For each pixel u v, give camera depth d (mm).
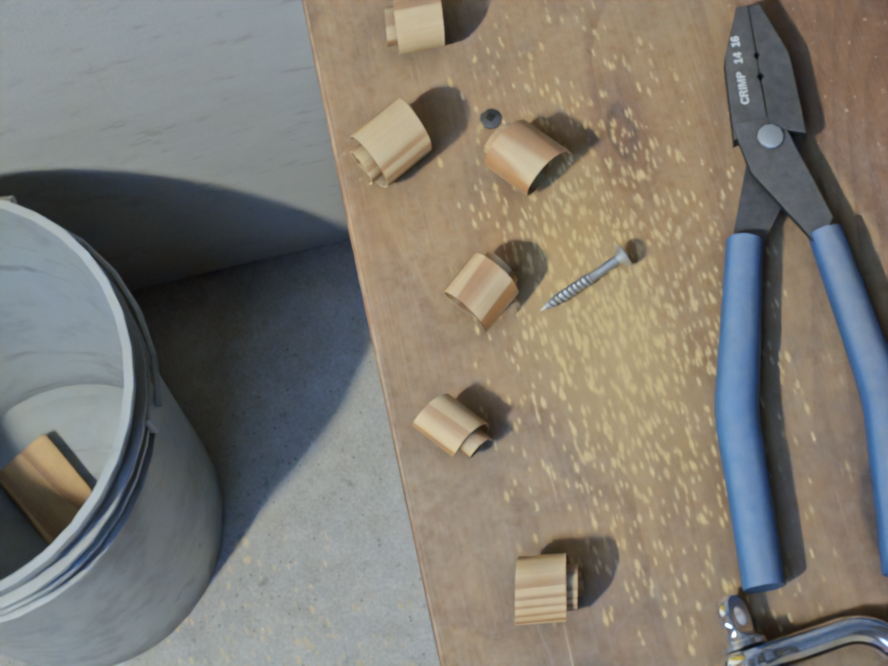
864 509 500
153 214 1412
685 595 497
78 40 1146
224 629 1426
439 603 504
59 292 1306
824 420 511
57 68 1172
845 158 540
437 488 516
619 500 509
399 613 1415
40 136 1254
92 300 1278
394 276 542
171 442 1251
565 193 545
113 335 1347
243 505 1463
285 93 1274
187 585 1383
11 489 1458
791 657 475
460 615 502
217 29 1172
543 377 525
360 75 569
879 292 523
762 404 514
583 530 507
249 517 1458
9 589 1080
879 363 501
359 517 1448
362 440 1472
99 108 1235
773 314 524
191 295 1537
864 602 490
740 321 511
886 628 477
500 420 522
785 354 519
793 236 533
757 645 475
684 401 518
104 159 1308
